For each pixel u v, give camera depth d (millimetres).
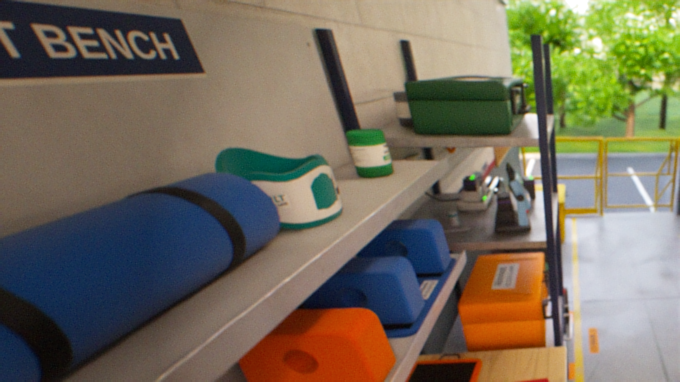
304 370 719
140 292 386
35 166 456
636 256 4225
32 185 453
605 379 2572
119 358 374
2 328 292
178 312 443
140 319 398
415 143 1147
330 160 1014
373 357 733
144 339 400
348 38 1156
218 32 702
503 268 1789
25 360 302
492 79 1397
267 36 816
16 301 302
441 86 1125
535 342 1647
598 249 4367
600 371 2638
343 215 726
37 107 460
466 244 1321
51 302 321
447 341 1768
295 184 627
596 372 2629
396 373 776
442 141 1153
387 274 847
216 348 391
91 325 345
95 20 519
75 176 492
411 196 876
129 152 554
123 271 373
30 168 452
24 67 450
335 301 862
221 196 502
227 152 633
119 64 545
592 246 4435
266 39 813
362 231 668
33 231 351
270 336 670
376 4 1335
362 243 667
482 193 1662
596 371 2638
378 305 880
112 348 387
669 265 4050
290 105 876
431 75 1844
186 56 641
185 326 420
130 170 554
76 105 496
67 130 486
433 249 1095
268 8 850
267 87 811
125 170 548
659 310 3306
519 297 1573
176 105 622
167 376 344
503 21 4005
